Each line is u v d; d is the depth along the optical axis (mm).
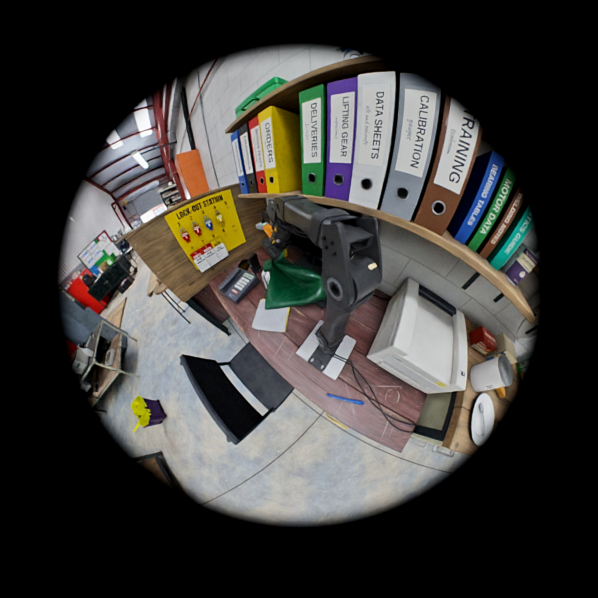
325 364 405
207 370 387
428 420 199
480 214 89
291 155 319
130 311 1323
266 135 237
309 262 810
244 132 257
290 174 370
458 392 152
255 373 597
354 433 568
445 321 315
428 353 258
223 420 215
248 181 442
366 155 164
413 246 411
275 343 489
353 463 368
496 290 159
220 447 440
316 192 307
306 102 119
